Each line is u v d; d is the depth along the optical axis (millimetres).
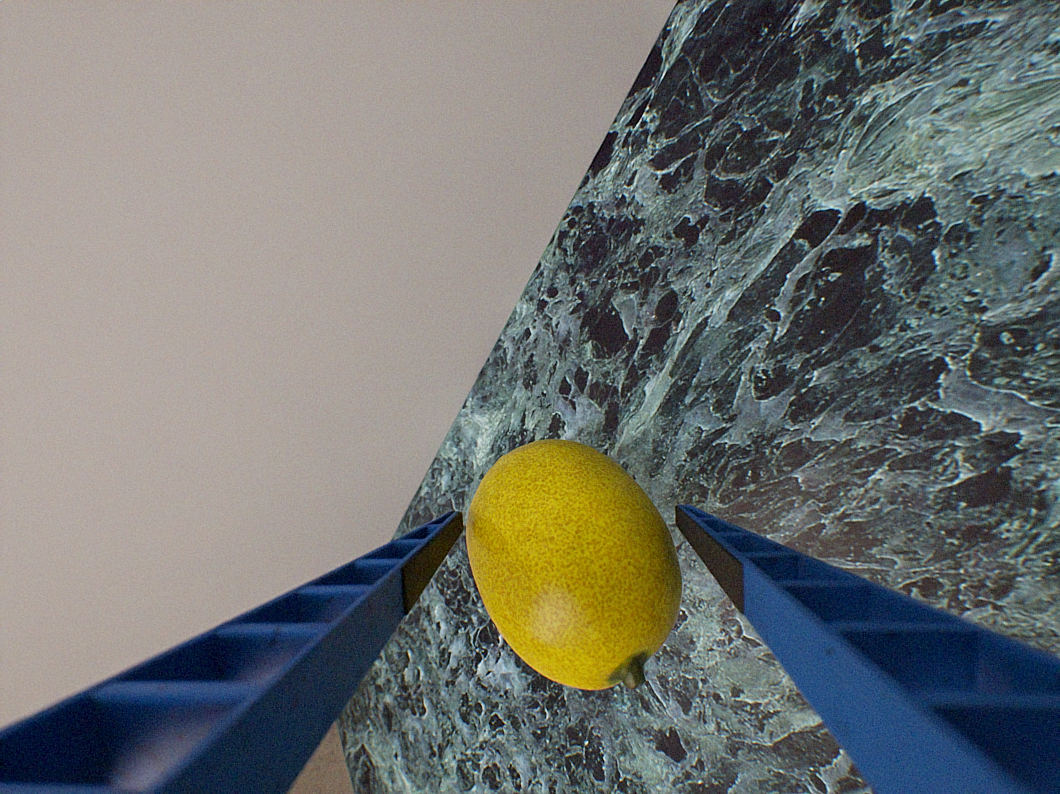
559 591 102
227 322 214
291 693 52
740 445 219
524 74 216
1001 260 153
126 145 150
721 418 226
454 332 322
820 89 192
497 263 298
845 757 190
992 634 52
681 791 247
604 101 257
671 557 115
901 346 173
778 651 67
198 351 216
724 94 222
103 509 247
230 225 185
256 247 198
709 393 231
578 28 216
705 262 231
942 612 58
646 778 264
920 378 169
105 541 264
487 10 187
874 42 178
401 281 260
